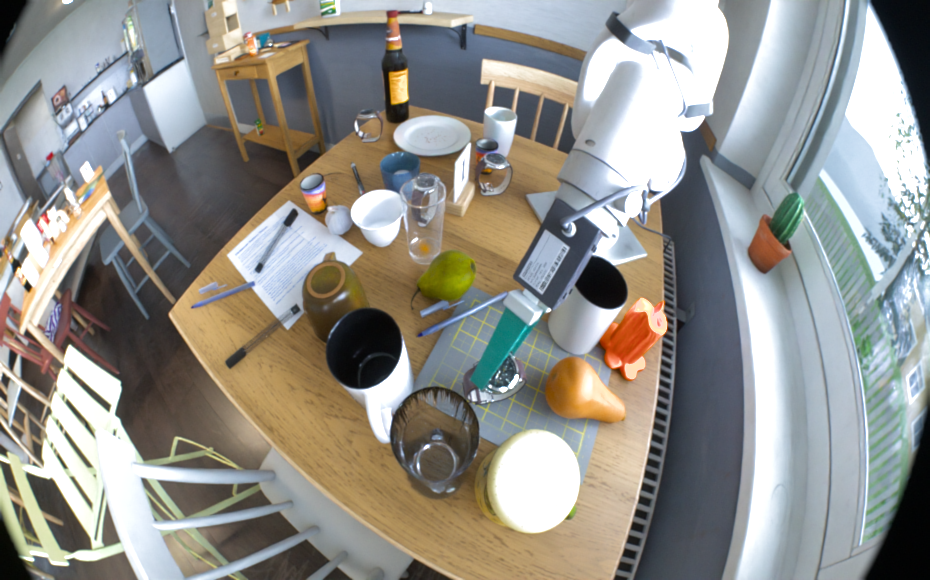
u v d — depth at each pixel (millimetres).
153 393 971
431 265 421
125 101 2098
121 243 930
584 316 343
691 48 246
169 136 2256
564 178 241
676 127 218
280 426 330
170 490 749
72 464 180
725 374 364
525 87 833
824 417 168
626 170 210
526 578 243
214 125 2548
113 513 130
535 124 879
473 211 556
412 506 291
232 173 1950
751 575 120
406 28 1147
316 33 1336
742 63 408
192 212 1702
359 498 292
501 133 594
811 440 181
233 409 1006
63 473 156
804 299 289
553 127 1179
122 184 2121
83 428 232
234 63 1281
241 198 1760
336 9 1077
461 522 282
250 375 363
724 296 438
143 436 842
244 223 1616
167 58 1793
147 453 804
